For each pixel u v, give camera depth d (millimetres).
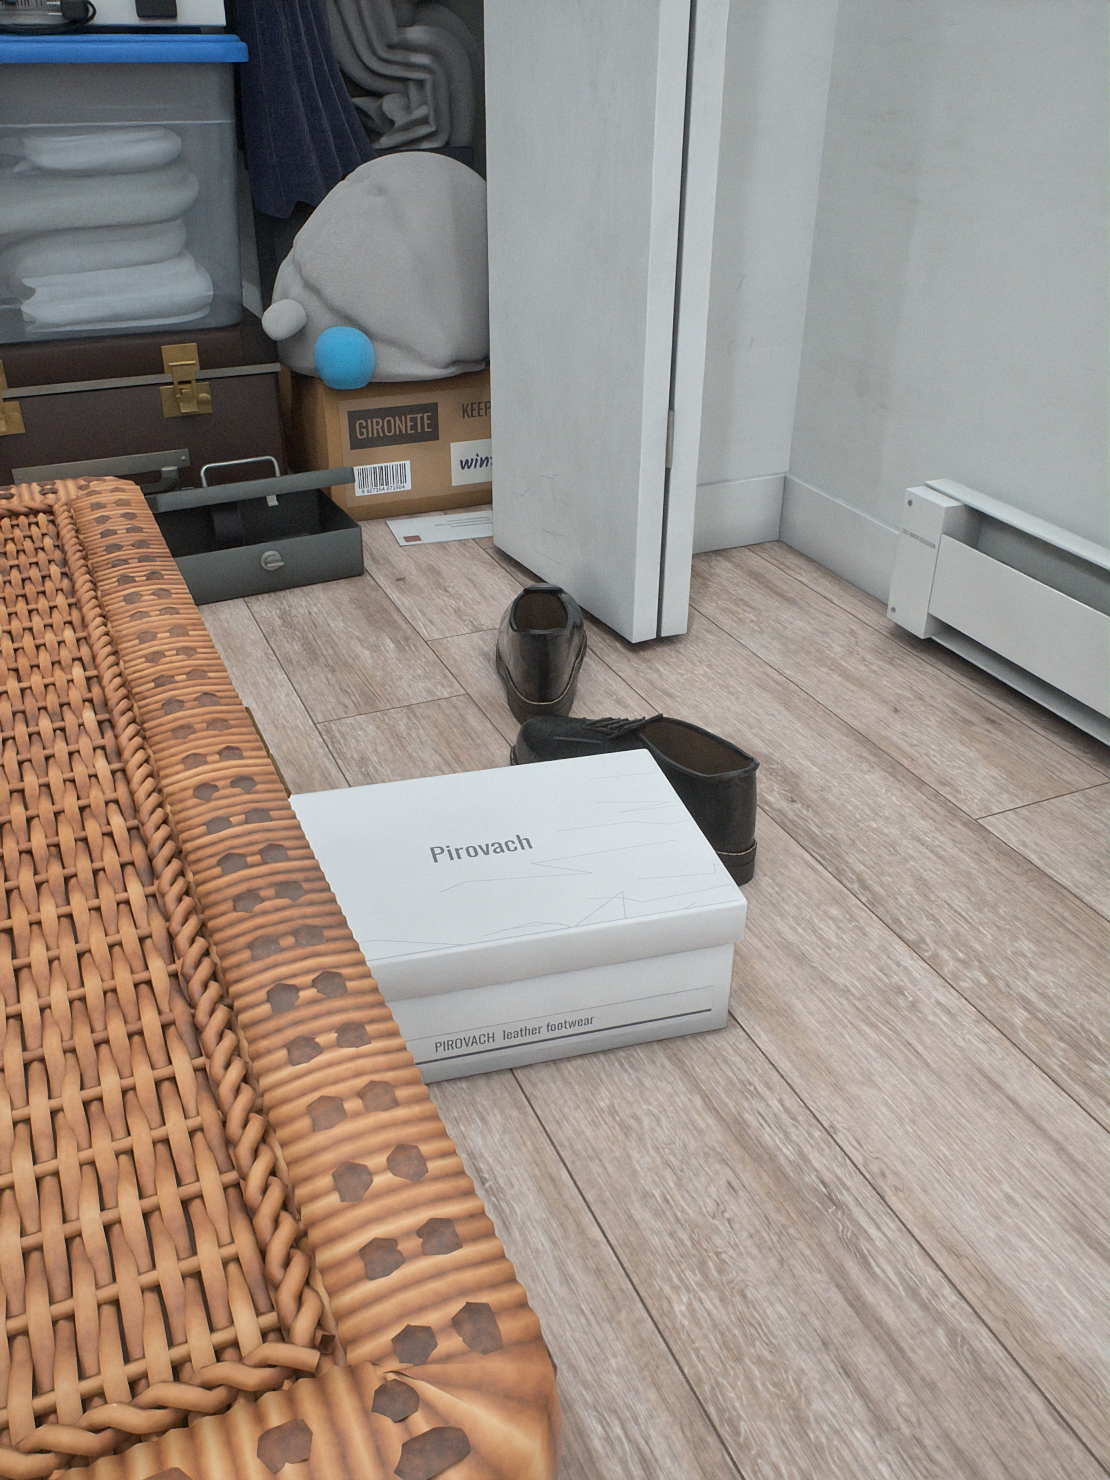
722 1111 866
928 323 1469
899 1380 695
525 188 1448
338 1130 294
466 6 2032
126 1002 339
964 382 1434
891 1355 708
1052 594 1274
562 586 1607
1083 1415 678
